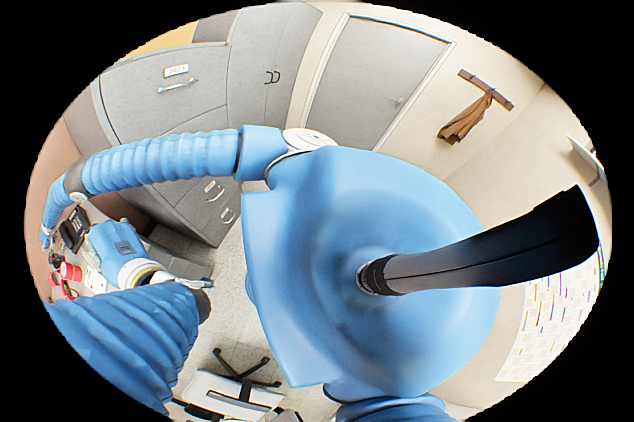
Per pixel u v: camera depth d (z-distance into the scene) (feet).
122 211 2.112
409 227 0.537
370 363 0.261
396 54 1.578
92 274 0.718
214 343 2.378
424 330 0.337
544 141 1.013
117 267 0.418
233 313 2.903
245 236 0.656
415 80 2.322
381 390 0.263
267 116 3.356
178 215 1.826
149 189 1.168
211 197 2.453
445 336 0.293
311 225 0.471
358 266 0.521
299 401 1.700
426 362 0.238
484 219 3.083
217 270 3.306
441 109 2.827
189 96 0.831
